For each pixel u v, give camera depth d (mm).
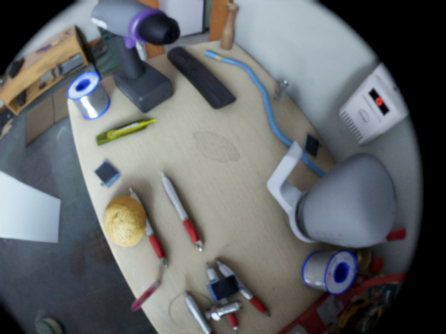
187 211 324
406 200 195
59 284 1086
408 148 163
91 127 360
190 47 421
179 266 304
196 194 331
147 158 345
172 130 358
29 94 1448
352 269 230
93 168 340
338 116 292
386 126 160
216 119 365
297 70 322
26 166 1292
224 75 395
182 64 378
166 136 355
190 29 1540
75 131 359
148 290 228
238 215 324
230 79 392
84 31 1372
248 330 277
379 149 229
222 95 348
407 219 199
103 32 1202
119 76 333
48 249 1143
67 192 1245
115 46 256
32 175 1273
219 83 358
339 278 240
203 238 315
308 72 299
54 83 1472
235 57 413
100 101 336
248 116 369
